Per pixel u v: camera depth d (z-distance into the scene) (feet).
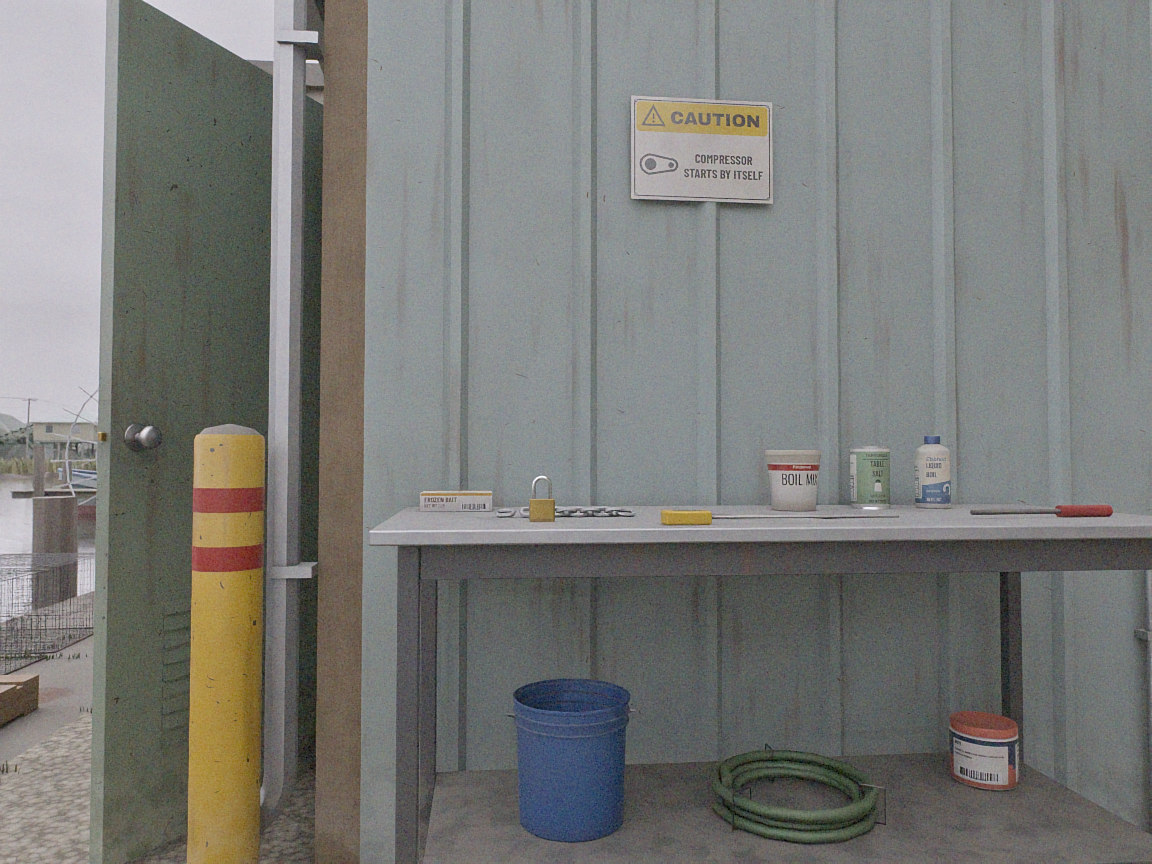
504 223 6.390
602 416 6.425
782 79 6.672
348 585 6.176
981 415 6.765
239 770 5.478
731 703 6.463
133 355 6.305
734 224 6.589
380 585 6.201
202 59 6.935
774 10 6.683
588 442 6.334
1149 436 6.922
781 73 6.672
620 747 5.078
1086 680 6.791
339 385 6.215
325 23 6.290
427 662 5.915
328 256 6.237
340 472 6.196
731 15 6.642
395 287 6.284
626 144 6.514
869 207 6.718
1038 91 6.912
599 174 6.483
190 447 6.779
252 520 5.586
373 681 6.173
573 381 6.394
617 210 6.490
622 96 6.523
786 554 4.548
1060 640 6.726
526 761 5.035
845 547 4.586
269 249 7.613
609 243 6.474
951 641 6.600
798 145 6.669
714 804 5.307
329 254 6.238
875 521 4.804
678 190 6.467
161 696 6.498
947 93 6.746
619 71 6.527
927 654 6.650
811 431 6.604
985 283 6.806
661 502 6.454
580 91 6.417
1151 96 7.023
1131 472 6.894
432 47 6.372
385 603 6.201
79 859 6.357
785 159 6.653
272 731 5.885
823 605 6.539
